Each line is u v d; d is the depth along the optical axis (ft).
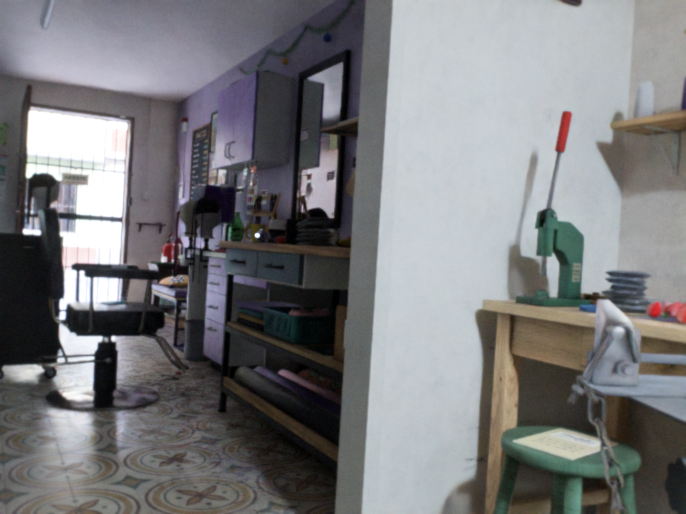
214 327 14.456
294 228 9.010
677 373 4.439
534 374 6.538
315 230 8.688
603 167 6.865
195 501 7.325
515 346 5.816
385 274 5.669
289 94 14.830
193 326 15.663
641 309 5.451
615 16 6.852
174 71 19.570
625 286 5.487
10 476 7.734
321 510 7.285
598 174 6.836
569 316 5.118
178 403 11.630
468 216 6.071
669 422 6.415
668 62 6.599
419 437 5.921
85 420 10.226
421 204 5.823
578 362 5.195
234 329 10.734
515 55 6.249
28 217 14.614
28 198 14.613
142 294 23.706
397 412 5.799
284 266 8.844
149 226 23.718
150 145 23.612
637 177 6.856
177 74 19.907
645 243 6.737
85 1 14.102
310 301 12.325
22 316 12.553
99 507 7.007
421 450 5.937
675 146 6.476
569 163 6.637
